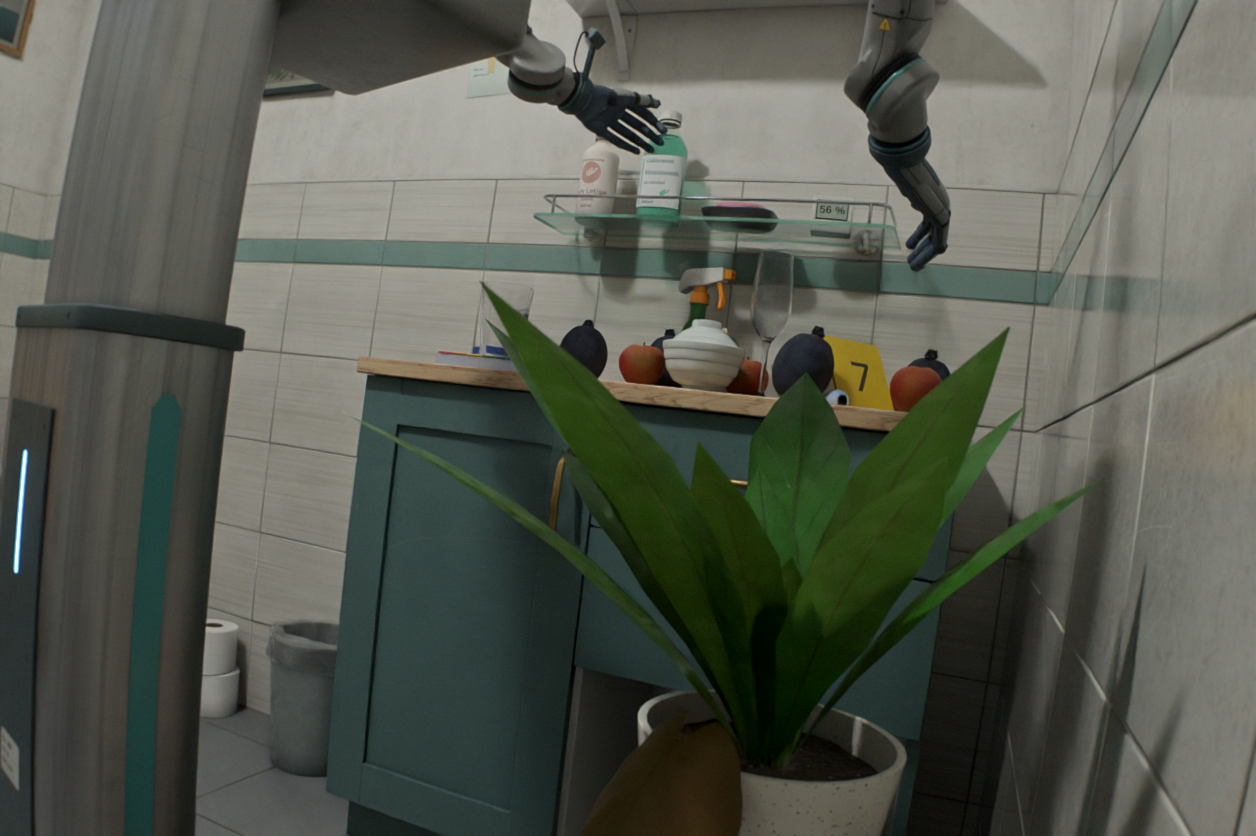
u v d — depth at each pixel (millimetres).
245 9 535
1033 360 1324
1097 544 615
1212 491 342
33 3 2072
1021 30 1355
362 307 1785
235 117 542
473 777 1239
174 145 512
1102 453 644
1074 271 976
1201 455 366
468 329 1689
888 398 1201
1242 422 312
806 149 1477
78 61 2232
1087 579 638
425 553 1284
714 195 1523
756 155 1509
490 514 1247
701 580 426
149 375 504
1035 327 1325
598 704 1267
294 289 1856
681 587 439
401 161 1781
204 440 539
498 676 1231
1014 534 448
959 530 1353
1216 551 325
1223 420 337
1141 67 597
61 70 2213
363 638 1309
